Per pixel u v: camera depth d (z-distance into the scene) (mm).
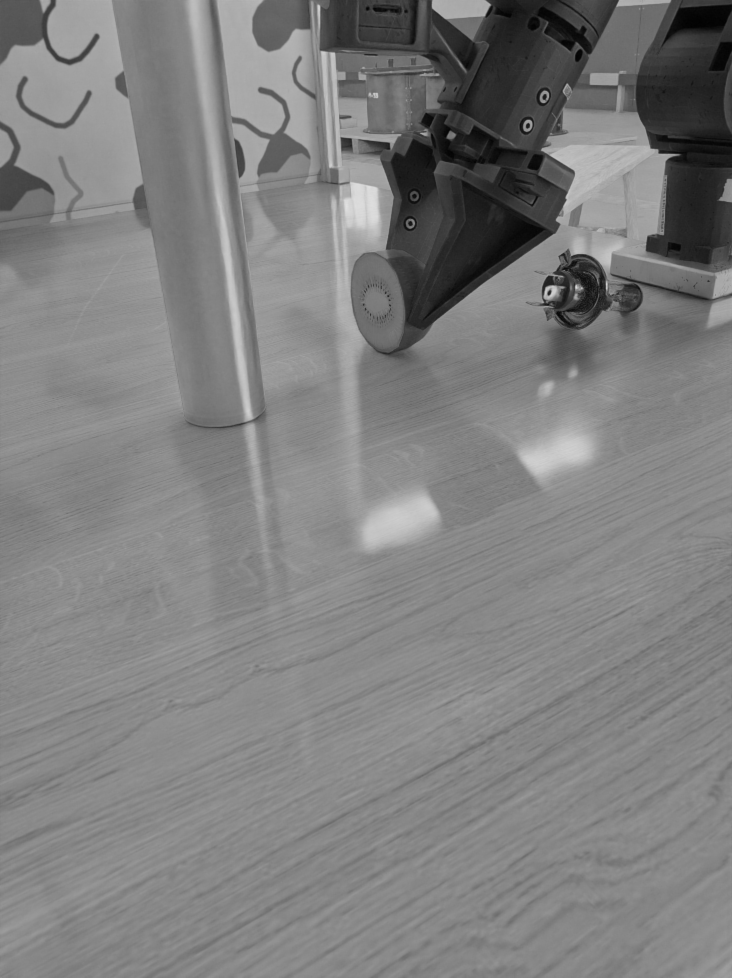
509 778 195
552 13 384
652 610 247
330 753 205
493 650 235
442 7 10813
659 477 318
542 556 276
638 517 294
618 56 8770
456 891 170
